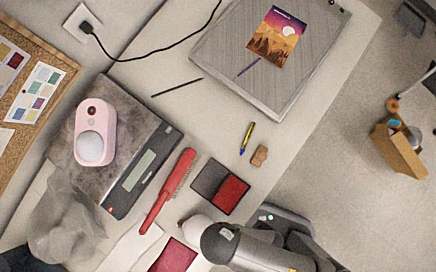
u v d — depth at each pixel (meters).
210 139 0.831
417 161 1.342
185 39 0.860
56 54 0.587
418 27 1.773
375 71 1.738
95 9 0.632
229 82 0.819
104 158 0.674
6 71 0.481
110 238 0.799
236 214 0.808
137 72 0.852
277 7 0.844
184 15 0.871
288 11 0.843
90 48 0.719
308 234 1.386
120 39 0.824
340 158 1.679
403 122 1.638
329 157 1.680
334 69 0.853
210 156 0.826
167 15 0.872
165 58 0.856
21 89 0.553
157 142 0.779
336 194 1.657
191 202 0.812
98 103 0.687
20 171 0.746
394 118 1.703
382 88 1.726
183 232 0.803
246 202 0.812
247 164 0.823
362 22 0.871
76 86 0.773
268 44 0.831
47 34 0.542
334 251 1.619
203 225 0.721
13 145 0.635
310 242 1.203
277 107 0.811
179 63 0.854
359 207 1.647
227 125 0.835
